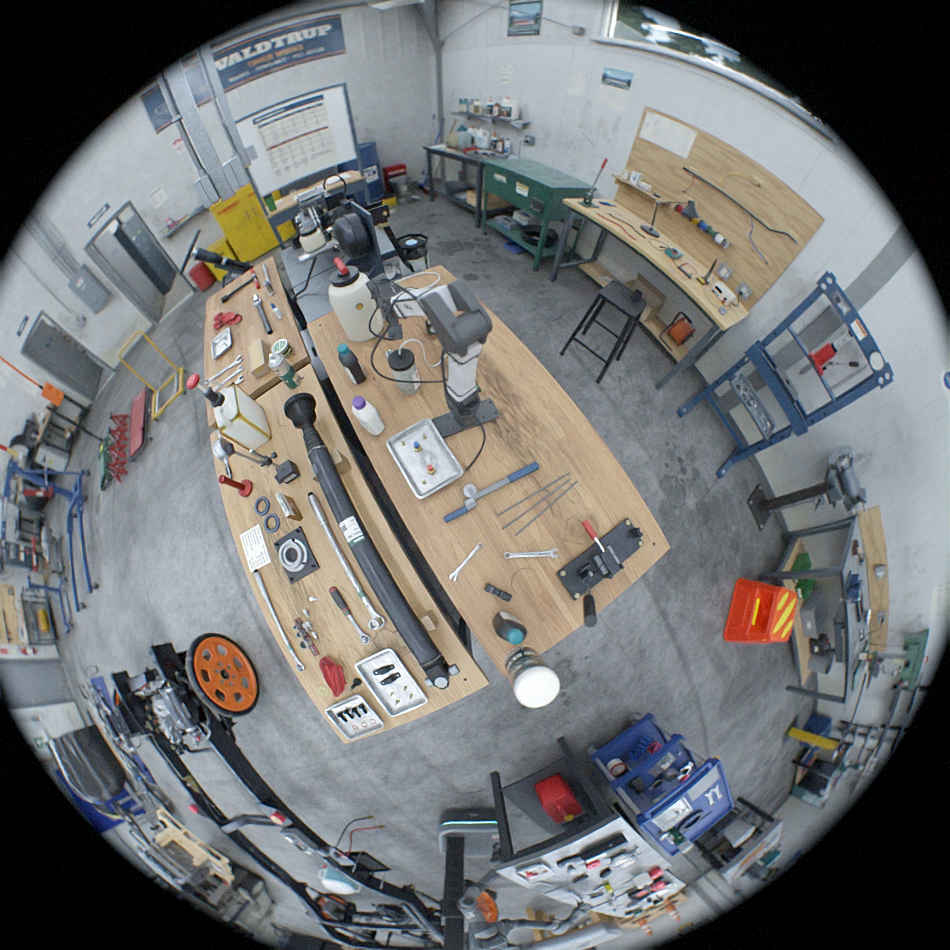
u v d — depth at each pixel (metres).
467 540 0.783
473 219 2.616
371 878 0.574
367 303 0.814
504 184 1.704
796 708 1.030
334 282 0.709
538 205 1.611
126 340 2.069
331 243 0.892
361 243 0.900
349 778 1.191
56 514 1.564
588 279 2.304
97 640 1.190
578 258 2.354
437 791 1.187
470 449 0.851
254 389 0.979
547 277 2.282
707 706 1.274
